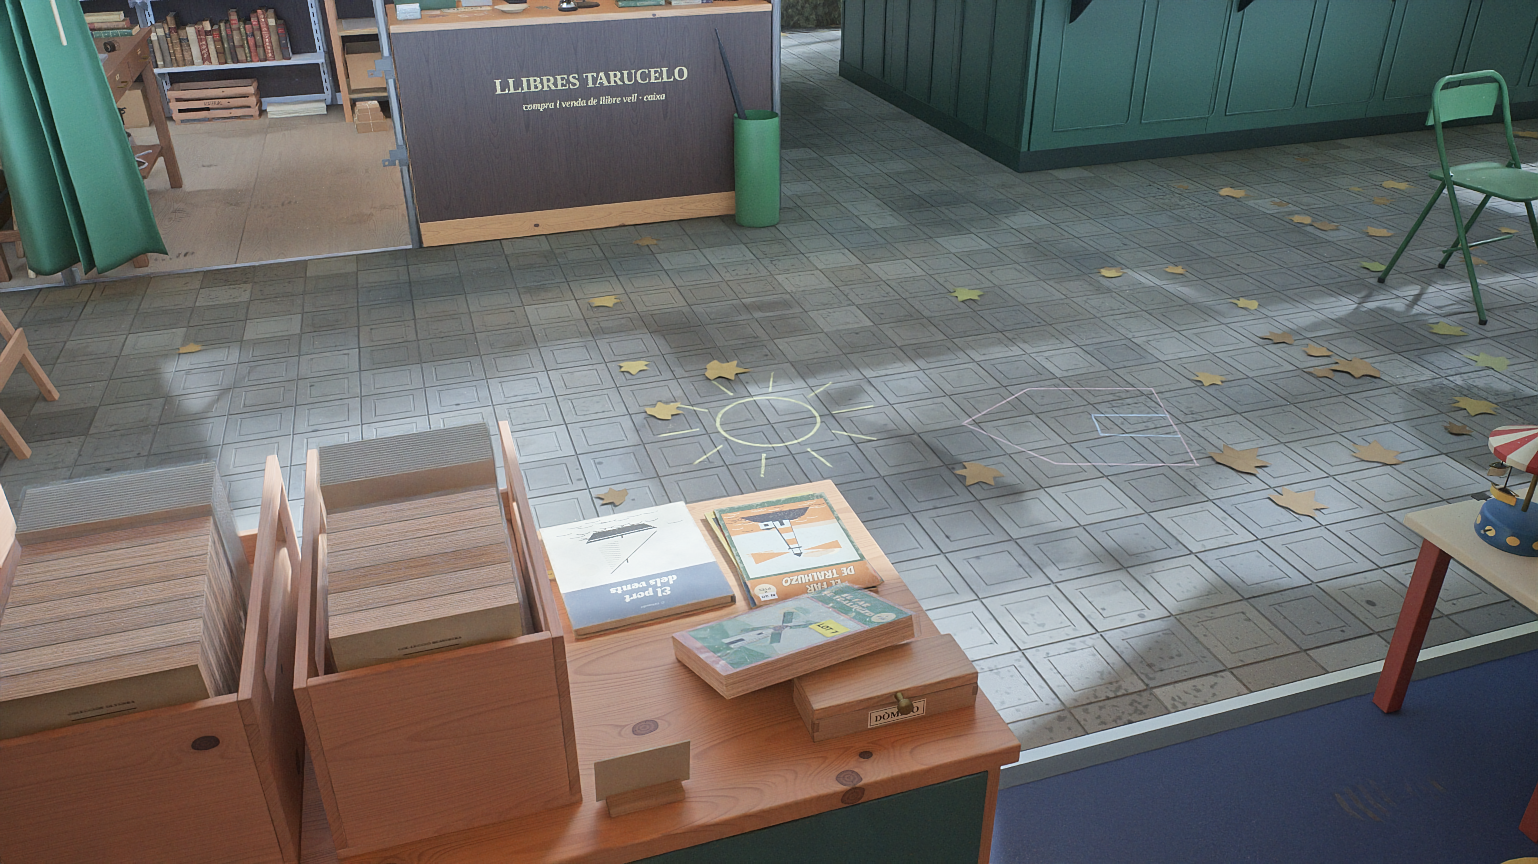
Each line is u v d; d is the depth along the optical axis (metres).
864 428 3.505
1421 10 6.210
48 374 3.888
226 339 4.130
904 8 6.886
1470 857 2.069
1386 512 3.074
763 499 1.725
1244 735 2.343
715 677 1.276
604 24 4.782
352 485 1.197
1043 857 2.076
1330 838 2.109
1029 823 2.145
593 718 1.314
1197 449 3.376
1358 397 3.660
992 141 6.098
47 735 0.987
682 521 1.644
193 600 1.071
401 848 1.153
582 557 1.567
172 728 1.016
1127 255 4.817
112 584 1.084
